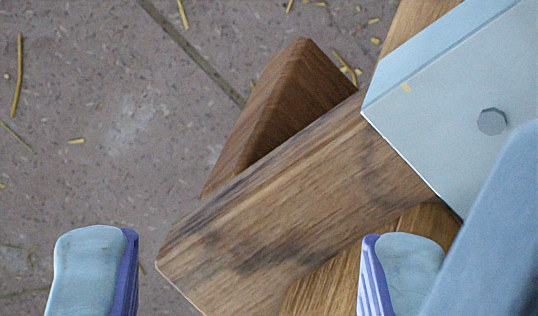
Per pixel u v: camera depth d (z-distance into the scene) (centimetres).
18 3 130.0
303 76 52.3
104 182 138.3
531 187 9.4
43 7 129.6
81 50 131.1
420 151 40.5
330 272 42.6
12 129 137.6
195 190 136.2
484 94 39.1
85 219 141.2
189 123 132.4
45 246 144.3
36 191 140.9
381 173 41.5
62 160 138.1
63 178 139.2
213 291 45.2
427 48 40.2
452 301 9.7
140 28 128.4
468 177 40.6
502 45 38.2
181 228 45.8
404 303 22.6
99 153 136.6
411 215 41.4
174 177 136.0
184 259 44.8
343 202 42.3
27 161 139.2
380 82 41.0
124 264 23.4
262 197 43.0
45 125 136.4
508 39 38.1
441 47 39.3
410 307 22.5
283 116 49.9
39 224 143.0
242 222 43.6
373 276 23.6
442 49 39.1
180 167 135.3
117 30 129.0
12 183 141.0
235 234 43.9
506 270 8.9
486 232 9.8
